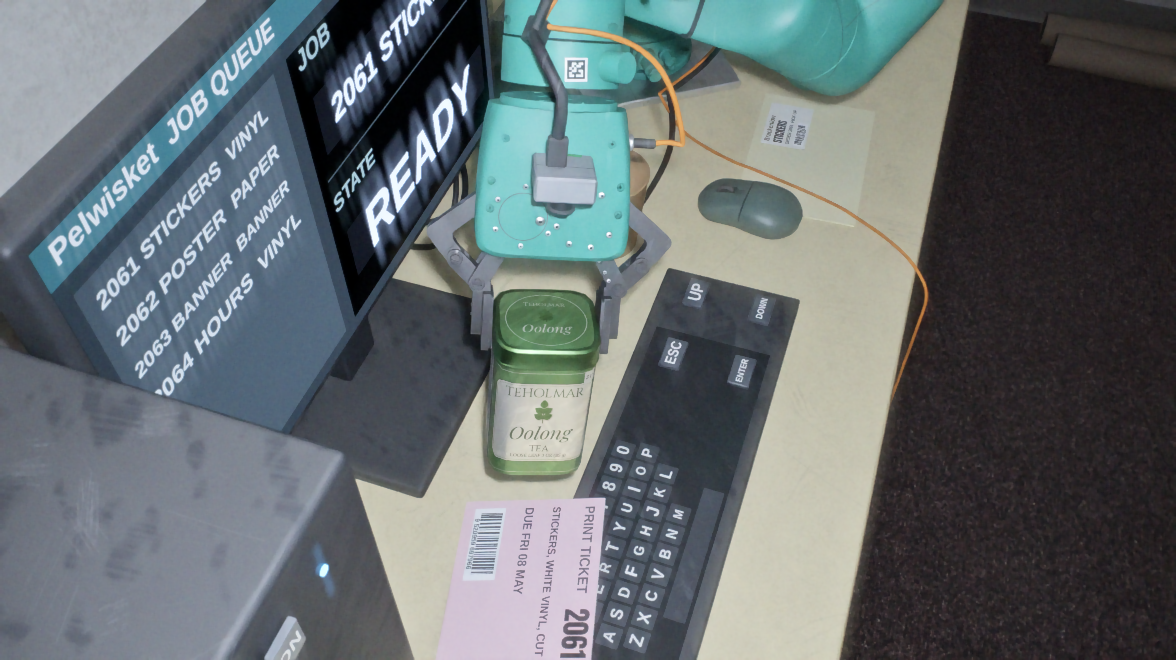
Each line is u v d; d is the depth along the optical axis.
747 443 0.903
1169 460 1.965
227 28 0.599
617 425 0.916
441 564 0.848
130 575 0.450
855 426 0.933
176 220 0.593
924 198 1.127
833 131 1.199
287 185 0.698
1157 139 2.574
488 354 0.973
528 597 0.809
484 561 0.839
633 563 0.829
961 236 2.359
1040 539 1.859
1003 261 2.307
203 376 0.659
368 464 0.895
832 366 0.978
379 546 0.859
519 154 0.649
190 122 0.583
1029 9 2.897
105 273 0.547
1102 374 2.100
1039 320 2.194
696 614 0.801
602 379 0.970
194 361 0.645
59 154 0.525
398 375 0.957
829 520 0.871
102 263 0.543
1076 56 2.703
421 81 0.857
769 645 0.801
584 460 0.912
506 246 0.669
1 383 0.519
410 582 0.838
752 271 1.058
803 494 0.888
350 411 0.931
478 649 0.787
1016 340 2.159
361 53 0.748
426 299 1.018
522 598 0.810
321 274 0.775
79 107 0.784
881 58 0.854
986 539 1.860
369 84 0.771
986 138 2.582
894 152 1.177
